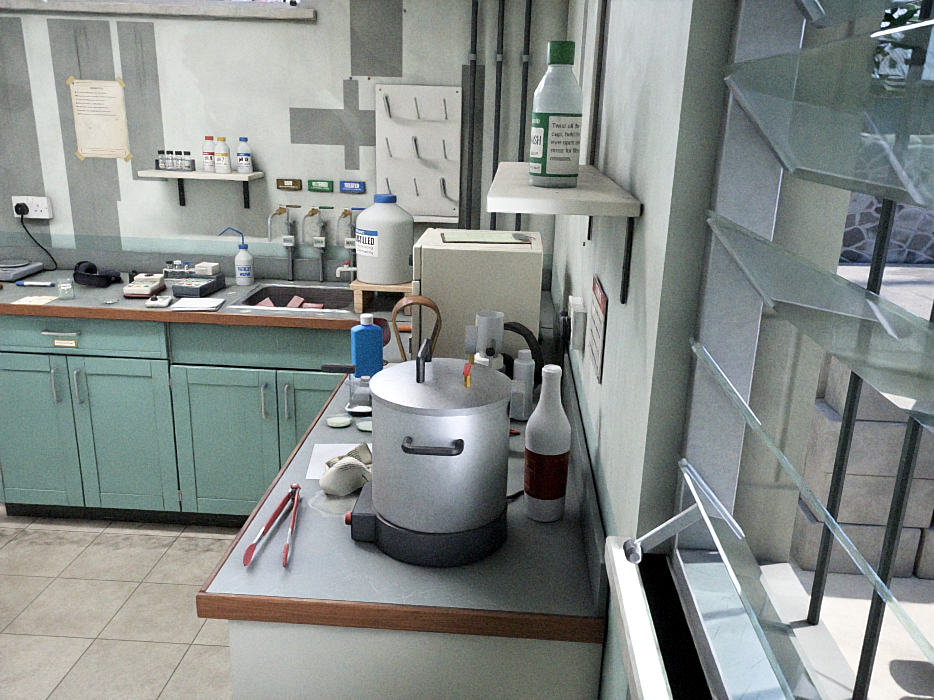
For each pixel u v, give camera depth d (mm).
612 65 1410
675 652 769
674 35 845
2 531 3019
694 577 844
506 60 2995
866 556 2871
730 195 784
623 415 1077
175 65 3080
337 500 1456
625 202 988
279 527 1358
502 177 1288
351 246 3187
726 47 772
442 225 3194
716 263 804
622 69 1267
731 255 792
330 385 2795
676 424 890
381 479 1259
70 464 2955
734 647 736
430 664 1189
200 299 2859
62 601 2610
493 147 3055
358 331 2057
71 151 3206
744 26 738
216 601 1164
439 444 1190
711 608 792
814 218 814
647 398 899
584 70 2038
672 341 862
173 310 2739
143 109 3138
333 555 1278
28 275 3181
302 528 1357
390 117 3063
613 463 1154
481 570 1249
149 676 2282
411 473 1213
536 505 1392
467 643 1174
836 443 2752
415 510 1229
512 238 2186
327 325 2709
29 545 2929
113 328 2789
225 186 3206
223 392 2834
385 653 1188
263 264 3273
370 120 3092
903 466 642
